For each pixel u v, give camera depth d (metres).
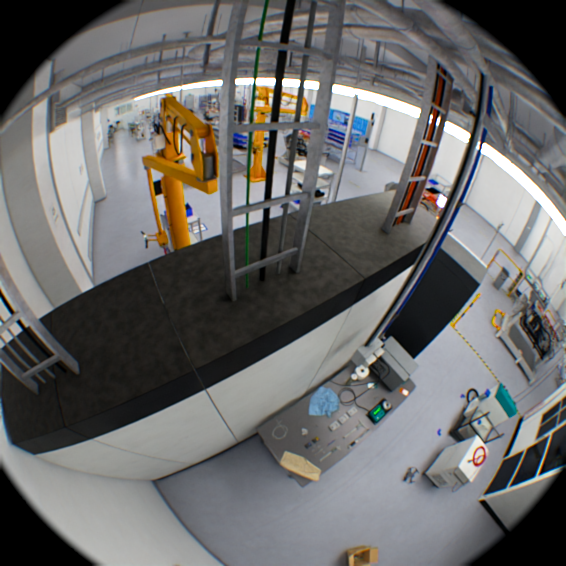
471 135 0.505
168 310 0.866
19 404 0.393
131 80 2.347
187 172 1.736
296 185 5.643
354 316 1.394
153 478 1.768
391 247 1.277
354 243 1.252
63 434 0.475
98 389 0.610
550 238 5.041
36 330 0.408
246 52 1.763
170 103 1.703
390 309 1.222
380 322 1.347
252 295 0.956
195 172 1.646
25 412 0.392
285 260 1.106
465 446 1.851
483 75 0.255
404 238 1.364
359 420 2.013
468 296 1.664
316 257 1.141
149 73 2.464
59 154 2.204
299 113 0.558
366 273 1.107
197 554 1.096
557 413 1.036
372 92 1.422
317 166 0.704
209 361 0.757
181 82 2.681
